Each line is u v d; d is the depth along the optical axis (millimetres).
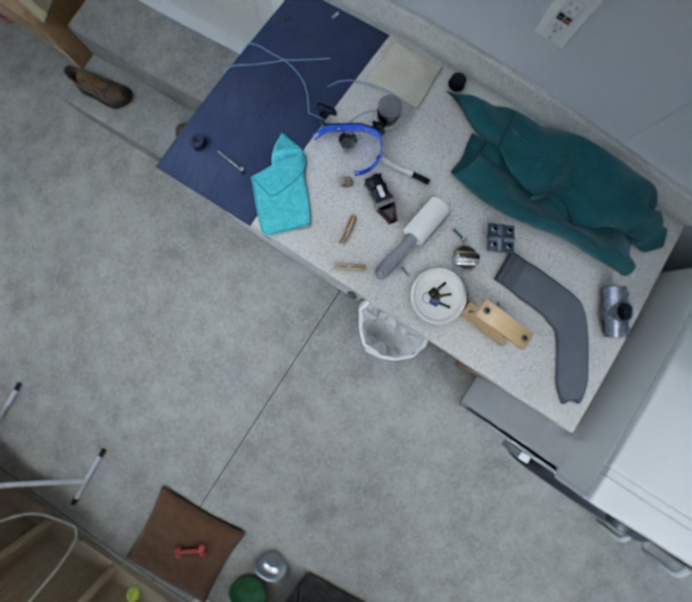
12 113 1768
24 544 1475
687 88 588
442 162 841
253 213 835
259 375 1716
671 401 740
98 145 1760
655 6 517
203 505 1690
